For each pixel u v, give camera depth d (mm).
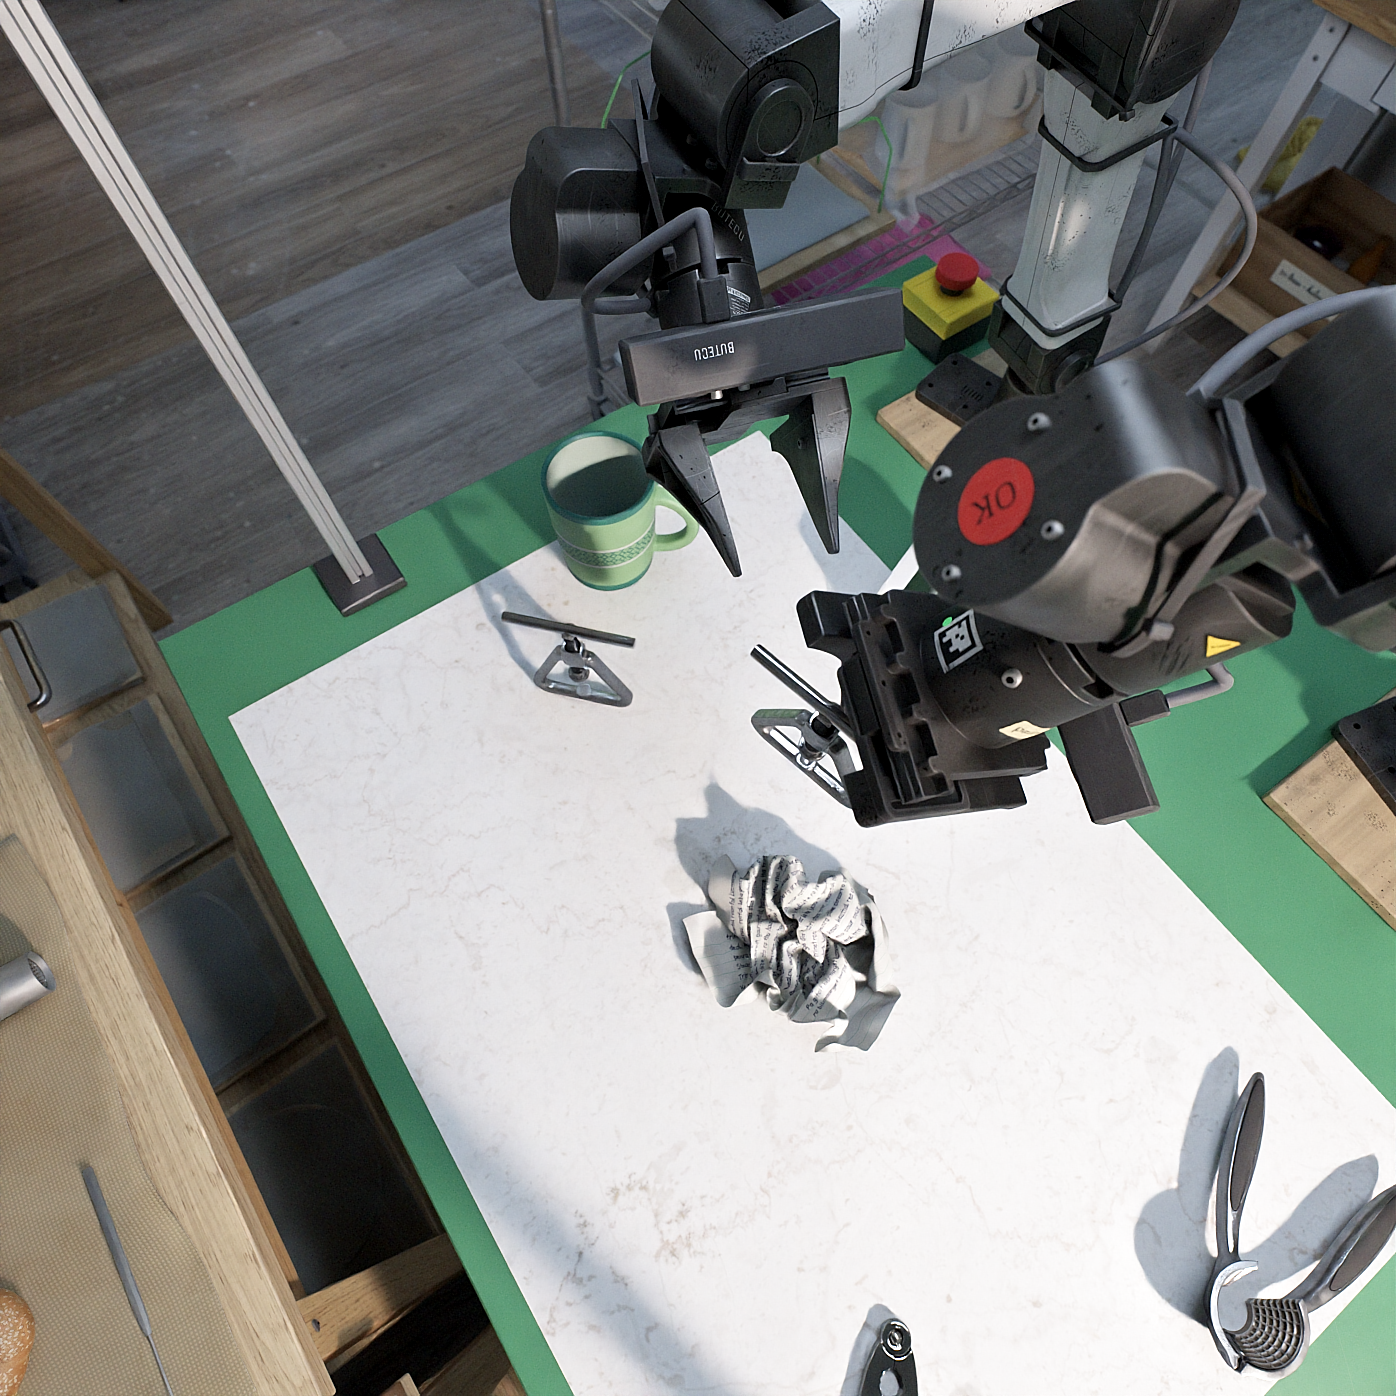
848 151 1540
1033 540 220
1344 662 744
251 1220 617
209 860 1386
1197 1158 580
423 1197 1183
